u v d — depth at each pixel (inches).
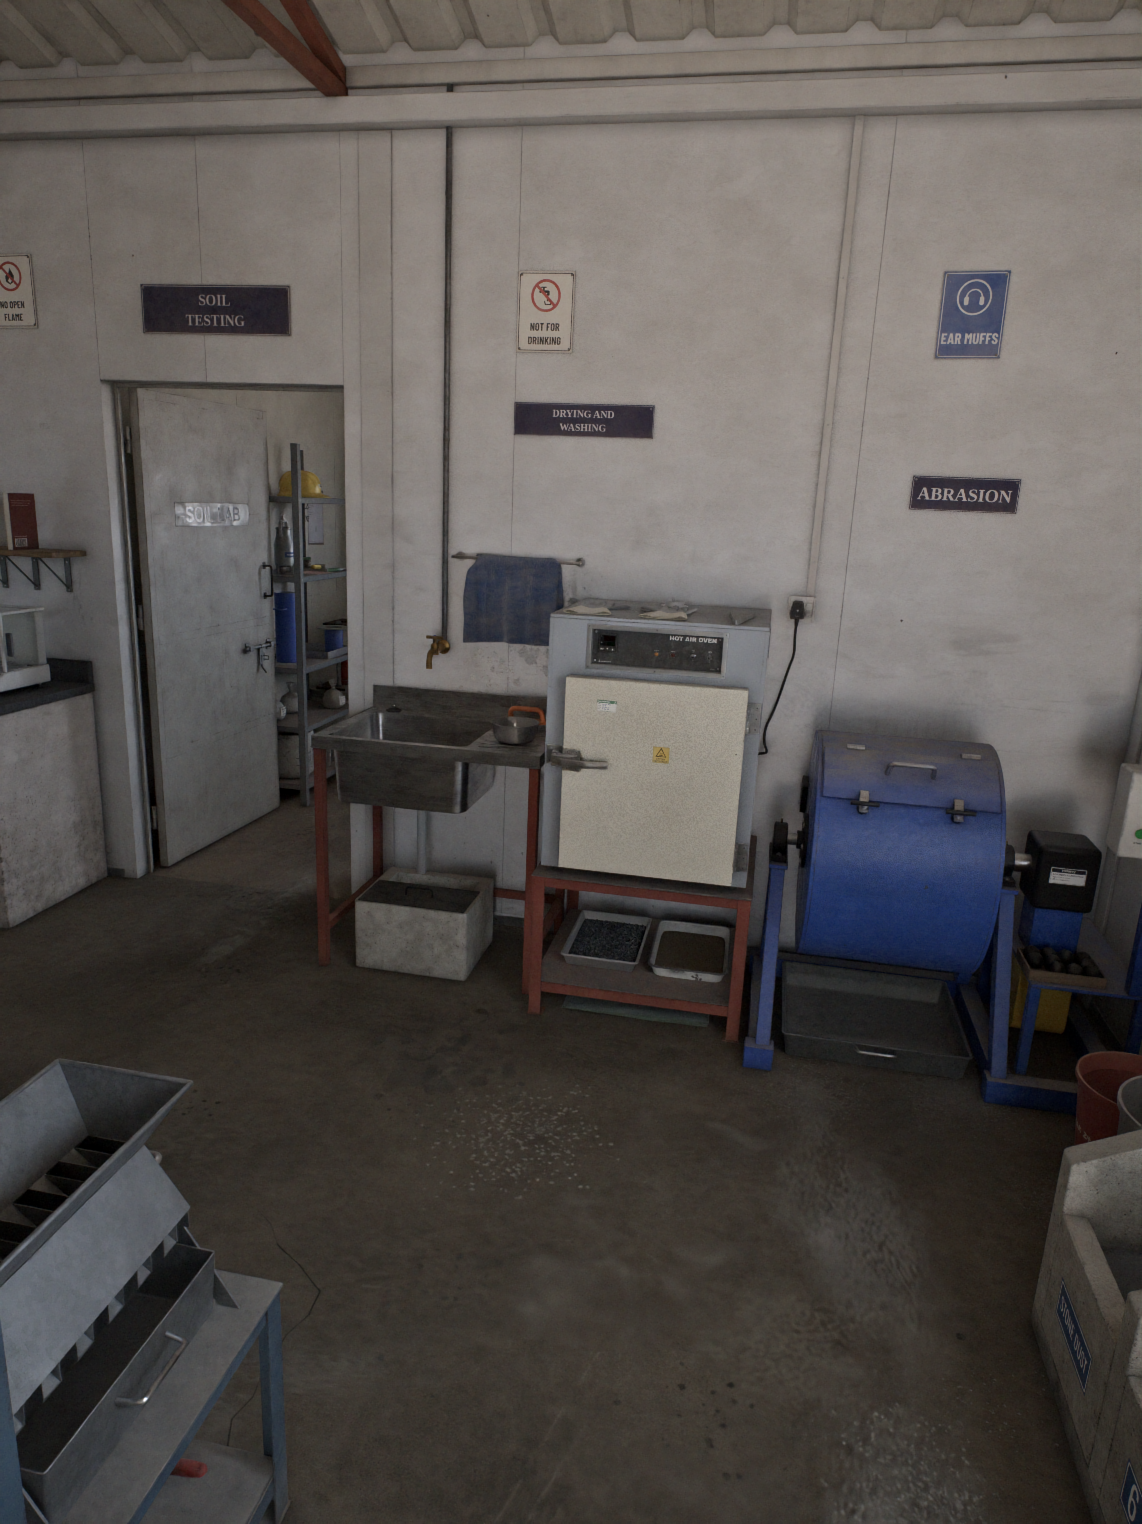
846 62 119.45
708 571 138.47
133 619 161.76
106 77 137.53
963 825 110.34
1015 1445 72.76
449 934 137.70
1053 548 128.90
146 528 160.36
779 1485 68.99
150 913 156.86
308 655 220.65
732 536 136.67
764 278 128.04
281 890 168.16
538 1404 74.38
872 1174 102.08
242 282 141.82
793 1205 96.99
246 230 139.91
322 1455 69.70
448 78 128.76
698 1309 83.87
